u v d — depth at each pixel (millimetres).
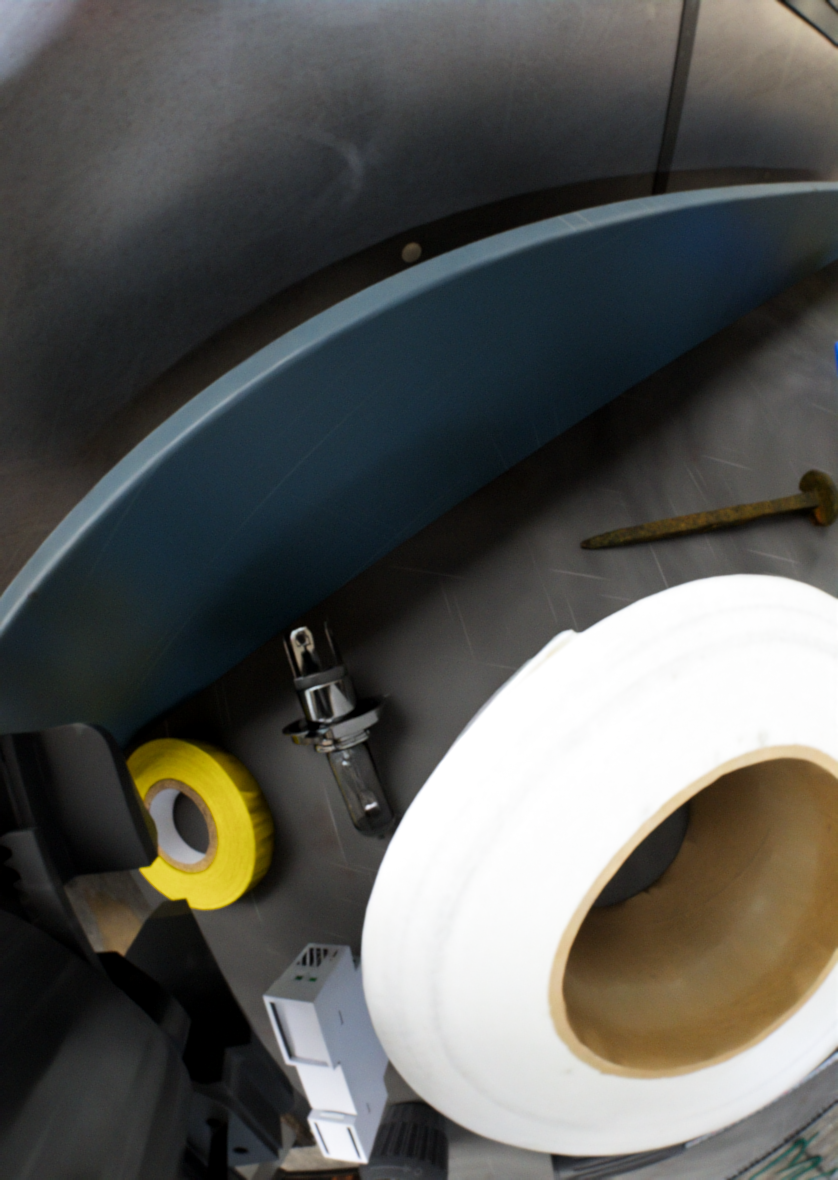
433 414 129
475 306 97
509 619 178
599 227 88
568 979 71
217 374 217
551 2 66
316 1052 76
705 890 97
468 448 160
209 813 154
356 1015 101
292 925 149
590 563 179
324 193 153
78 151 68
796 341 198
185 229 132
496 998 51
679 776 59
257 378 82
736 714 60
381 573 193
